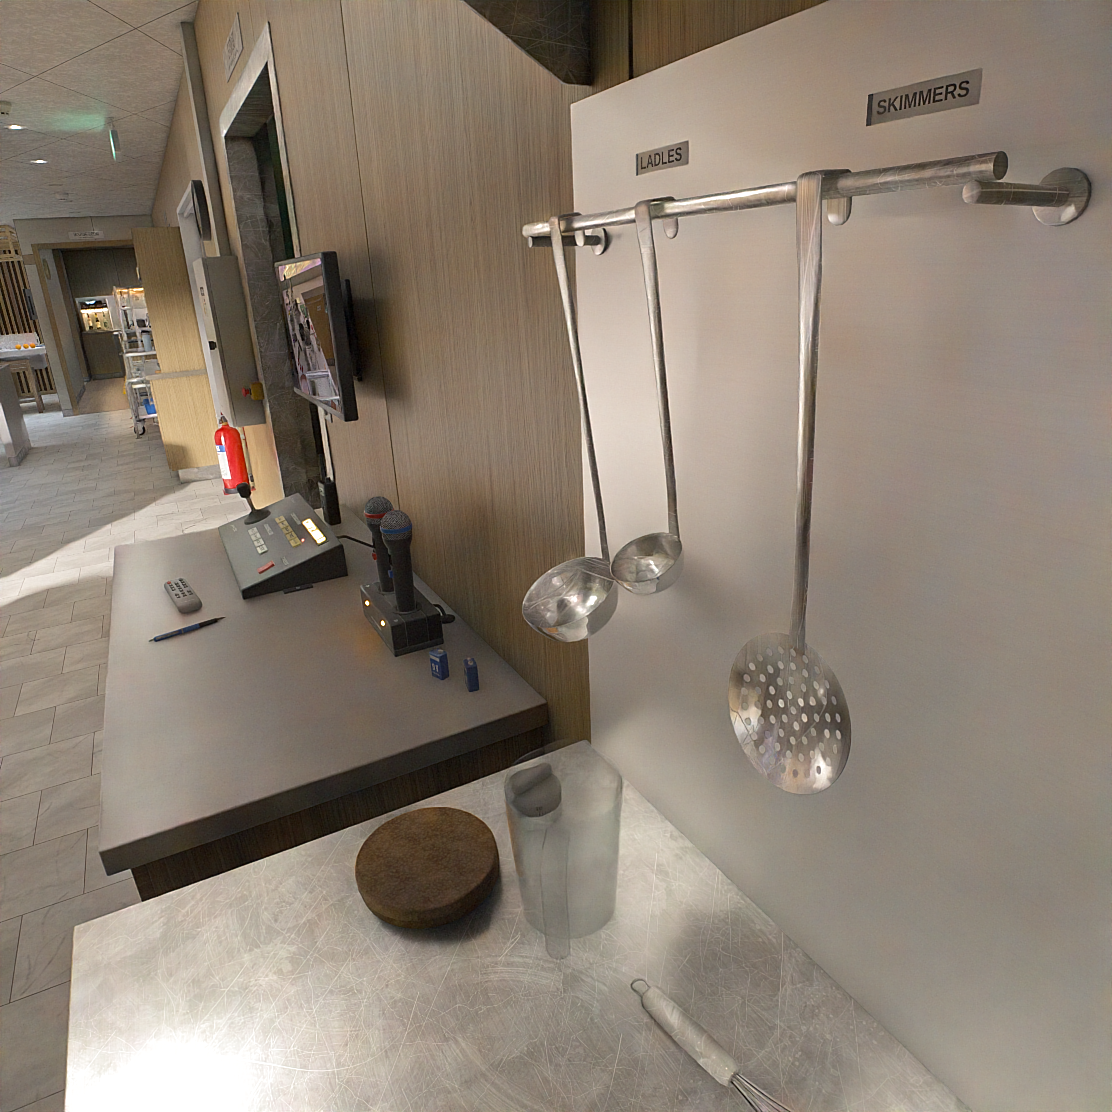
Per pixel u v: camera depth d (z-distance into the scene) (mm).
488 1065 585
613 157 672
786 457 564
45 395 12412
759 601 627
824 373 515
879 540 504
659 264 648
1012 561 423
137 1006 642
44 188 6812
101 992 655
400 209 1205
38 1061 1499
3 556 4589
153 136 4944
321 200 1643
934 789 505
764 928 699
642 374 706
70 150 5177
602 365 764
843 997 626
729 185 554
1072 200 350
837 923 623
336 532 1873
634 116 633
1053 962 448
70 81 3521
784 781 520
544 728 1129
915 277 438
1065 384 376
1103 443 366
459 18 884
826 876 623
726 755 716
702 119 563
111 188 7165
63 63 3237
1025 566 416
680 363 652
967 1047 522
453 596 1390
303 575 1541
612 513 810
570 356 825
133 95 3877
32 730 2705
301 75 1580
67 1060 594
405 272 1247
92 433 8624
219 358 3133
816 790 493
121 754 1006
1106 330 354
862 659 539
